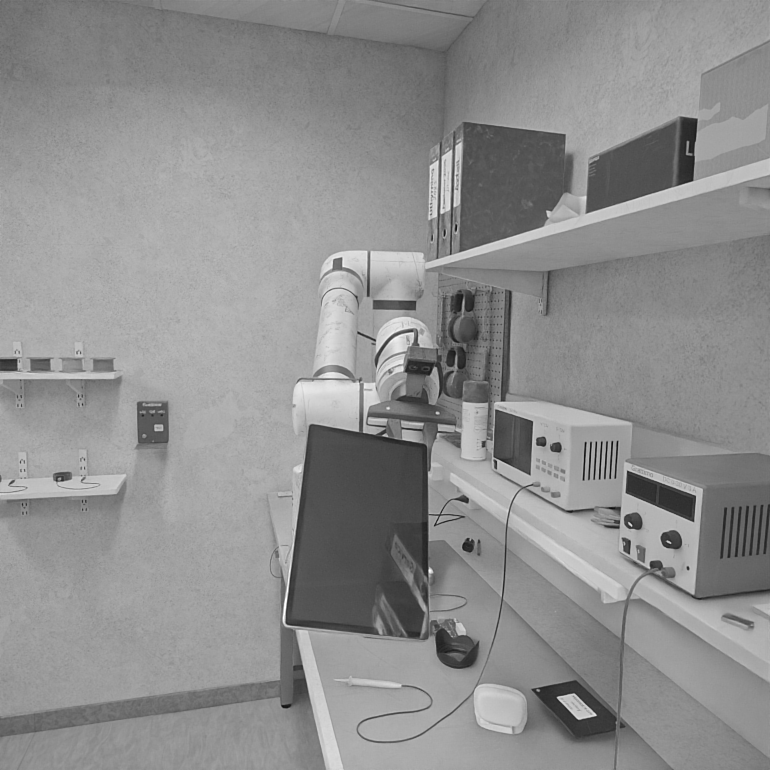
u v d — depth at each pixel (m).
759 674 0.601
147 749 2.164
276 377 2.345
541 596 1.494
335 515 0.709
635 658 1.219
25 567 2.180
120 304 2.167
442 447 1.615
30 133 2.034
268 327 2.315
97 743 2.190
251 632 2.431
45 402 2.138
